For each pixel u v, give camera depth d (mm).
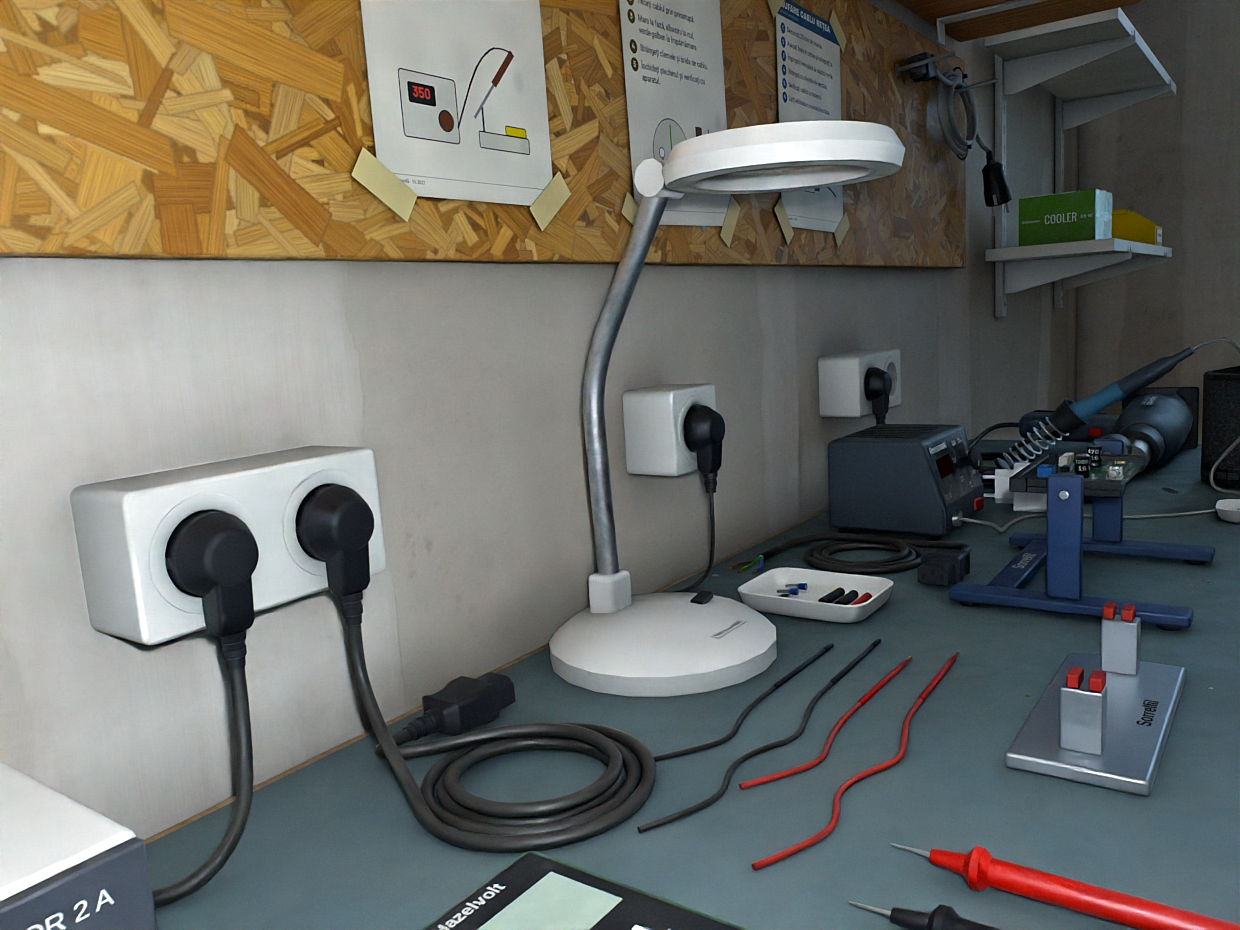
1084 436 1234
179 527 401
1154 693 493
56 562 406
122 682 431
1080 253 1410
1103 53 1455
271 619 492
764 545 887
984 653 585
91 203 392
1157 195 2041
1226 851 367
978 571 759
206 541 393
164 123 416
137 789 438
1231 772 425
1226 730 465
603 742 468
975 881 346
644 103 707
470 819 419
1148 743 440
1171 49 1984
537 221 614
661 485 788
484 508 618
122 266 423
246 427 476
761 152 461
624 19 683
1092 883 353
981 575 747
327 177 485
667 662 556
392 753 444
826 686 543
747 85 838
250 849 415
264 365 483
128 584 390
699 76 769
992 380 1608
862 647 609
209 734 466
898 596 708
